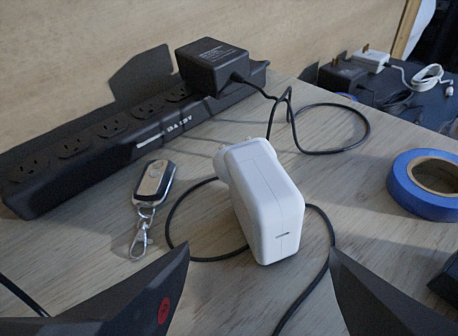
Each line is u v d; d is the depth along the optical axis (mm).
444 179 222
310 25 506
